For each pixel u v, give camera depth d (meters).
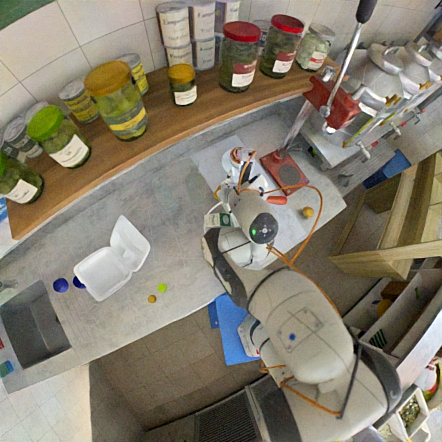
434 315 0.731
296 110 0.884
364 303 1.470
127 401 1.352
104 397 1.209
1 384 0.598
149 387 1.397
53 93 0.334
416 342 0.693
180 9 0.259
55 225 0.768
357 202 1.750
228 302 0.846
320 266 1.664
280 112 0.921
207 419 1.117
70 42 0.261
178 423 1.161
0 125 0.302
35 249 0.772
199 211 0.826
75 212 0.787
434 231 0.754
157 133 0.385
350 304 1.581
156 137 0.383
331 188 0.864
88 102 0.349
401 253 0.895
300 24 0.294
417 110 0.973
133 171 0.793
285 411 0.183
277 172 0.854
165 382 1.415
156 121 0.392
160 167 0.869
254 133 0.921
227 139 0.905
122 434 1.057
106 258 0.768
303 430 0.159
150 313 0.730
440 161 0.870
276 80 0.433
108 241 0.791
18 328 0.753
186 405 1.364
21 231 0.333
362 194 1.738
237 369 1.455
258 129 0.928
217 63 0.443
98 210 0.821
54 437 0.641
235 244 0.470
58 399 0.848
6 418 0.508
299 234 0.808
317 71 0.453
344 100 0.399
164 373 1.435
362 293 1.603
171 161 0.877
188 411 1.349
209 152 0.887
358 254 1.260
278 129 0.932
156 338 1.508
